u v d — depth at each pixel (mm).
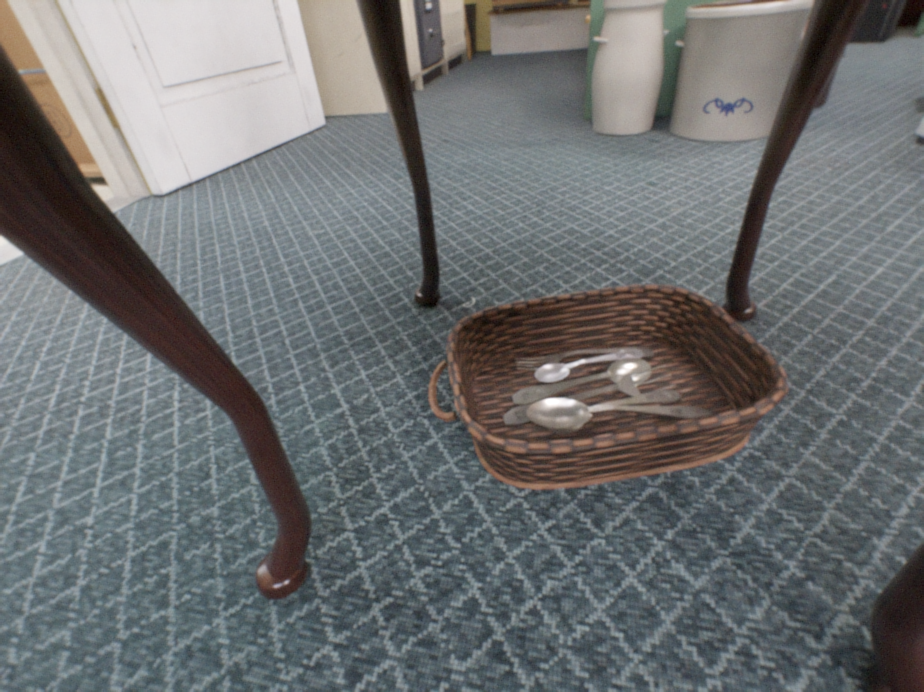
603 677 349
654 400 552
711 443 467
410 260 935
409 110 608
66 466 567
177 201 1387
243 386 310
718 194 1077
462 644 375
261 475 351
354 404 613
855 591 382
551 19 3648
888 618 297
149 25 1326
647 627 373
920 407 529
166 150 1413
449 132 1782
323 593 417
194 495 516
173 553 461
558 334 652
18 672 388
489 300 790
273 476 353
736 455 498
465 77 2946
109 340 792
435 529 459
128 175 1416
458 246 967
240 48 1612
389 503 488
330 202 1256
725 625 370
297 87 1878
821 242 854
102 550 471
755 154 1283
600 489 479
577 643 368
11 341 816
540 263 879
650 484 479
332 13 2016
